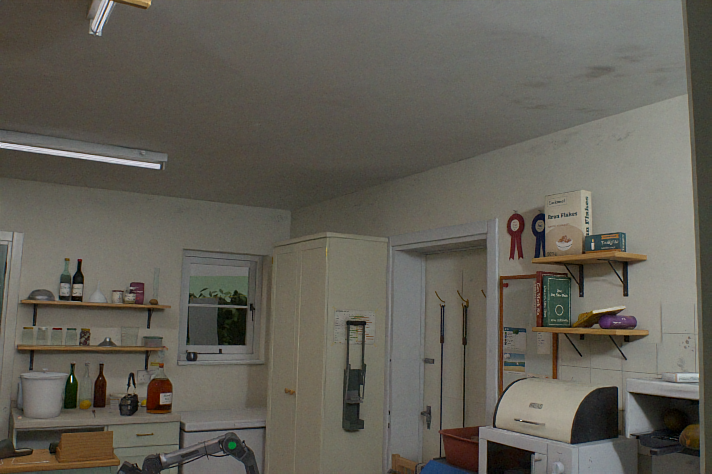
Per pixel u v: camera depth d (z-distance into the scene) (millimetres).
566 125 2761
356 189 4319
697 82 163
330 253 3737
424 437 3868
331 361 3674
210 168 3799
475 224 3259
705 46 162
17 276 4162
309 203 4915
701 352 157
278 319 4252
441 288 3851
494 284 3099
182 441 4114
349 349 3743
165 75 2300
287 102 2572
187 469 4054
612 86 2278
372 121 2796
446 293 3806
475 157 3333
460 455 2672
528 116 2657
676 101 2351
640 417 2079
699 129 162
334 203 4642
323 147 3255
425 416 3778
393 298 3875
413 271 3969
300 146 3247
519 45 1965
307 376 3814
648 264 2399
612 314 2362
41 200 4302
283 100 2549
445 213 3512
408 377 3875
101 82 2381
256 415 4495
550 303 2603
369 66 2175
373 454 3761
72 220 4396
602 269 2582
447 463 2756
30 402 3720
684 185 2296
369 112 2672
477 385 3499
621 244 2365
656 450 1779
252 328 5156
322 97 2502
